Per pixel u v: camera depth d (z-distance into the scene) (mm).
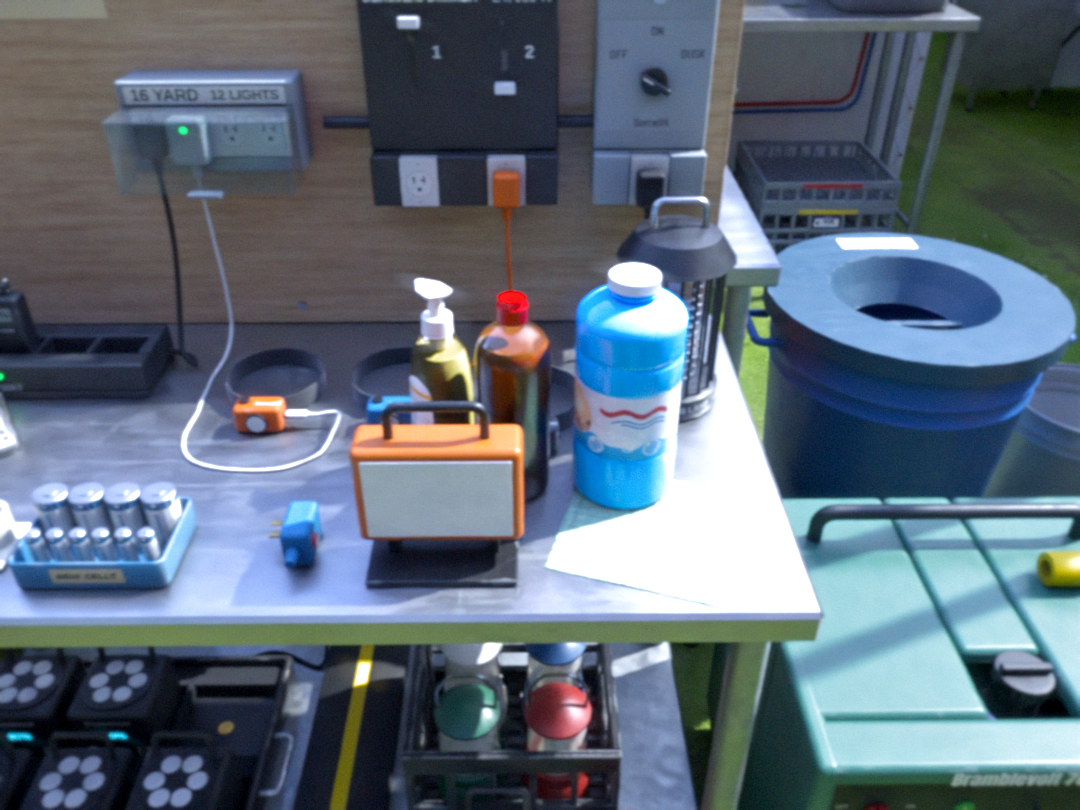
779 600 874
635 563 915
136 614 862
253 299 1316
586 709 1305
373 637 870
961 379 1552
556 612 862
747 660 938
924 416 1632
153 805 1243
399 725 1513
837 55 3735
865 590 1298
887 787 1122
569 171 1213
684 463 1054
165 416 1137
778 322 1732
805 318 1676
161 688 1430
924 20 2945
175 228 1254
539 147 1144
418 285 947
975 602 1278
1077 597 1285
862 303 1891
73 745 1443
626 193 1160
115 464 1056
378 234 1261
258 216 1245
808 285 1789
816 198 3436
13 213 1241
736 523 965
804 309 1706
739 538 947
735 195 1649
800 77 3778
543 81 1100
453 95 1108
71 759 1299
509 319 895
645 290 869
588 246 1273
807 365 1717
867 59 3655
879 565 1340
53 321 1333
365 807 1353
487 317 1334
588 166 1209
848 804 1142
